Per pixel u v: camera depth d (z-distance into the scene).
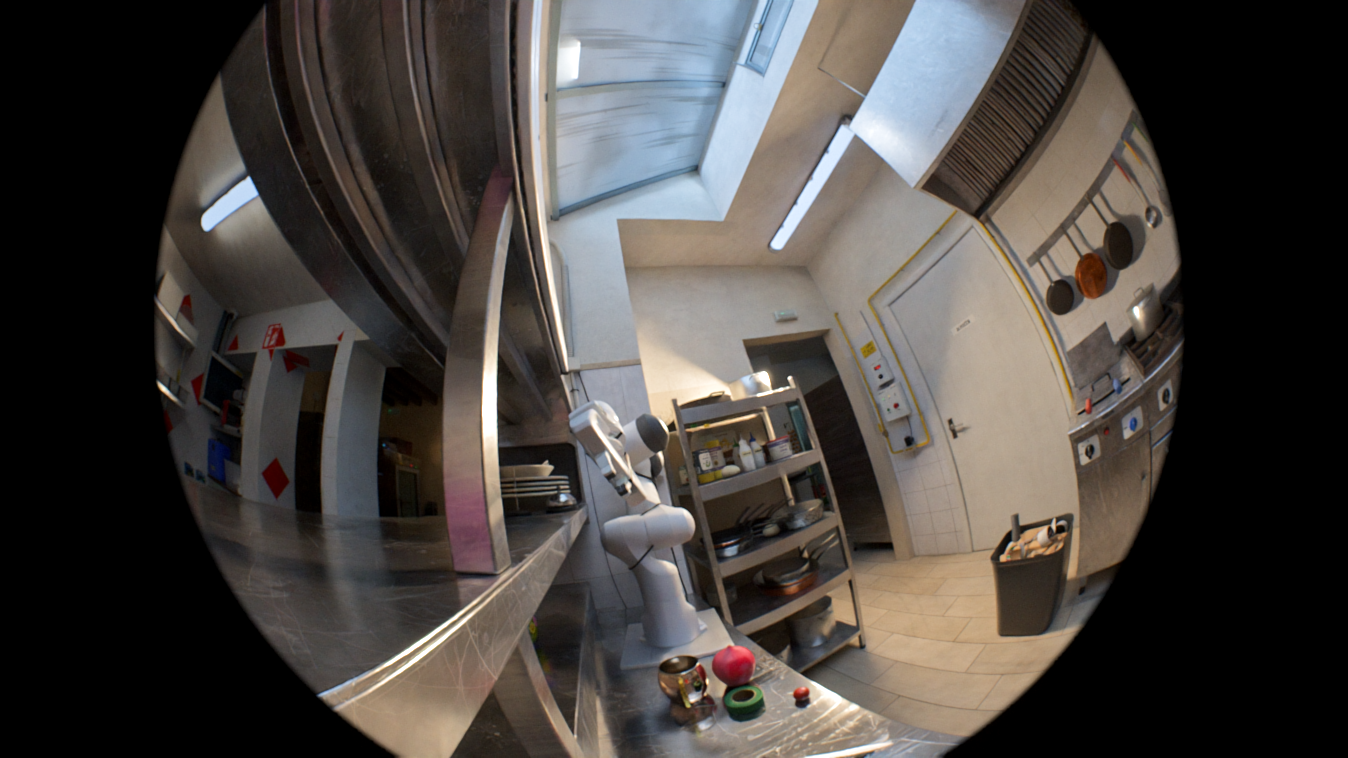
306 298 1.010
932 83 0.603
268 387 0.707
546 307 0.464
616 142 1.670
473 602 0.070
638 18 1.033
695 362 2.036
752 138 1.620
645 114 1.630
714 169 2.150
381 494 1.935
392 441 2.520
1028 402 0.884
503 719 0.111
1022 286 0.918
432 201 0.268
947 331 1.488
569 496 0.663
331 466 0.729
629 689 0.312
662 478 1.149
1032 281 0.868
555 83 1.061
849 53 1.062
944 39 0.457
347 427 0.905
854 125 1.022
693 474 1.209
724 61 1.612
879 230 1.964
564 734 0.055
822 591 0.966
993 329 1.153
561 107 1.233
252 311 0.769
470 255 0.214
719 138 2.006
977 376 1.261
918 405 1.707
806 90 1.287
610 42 1.079
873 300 2.108
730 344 2.172
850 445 2.369
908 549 1.493
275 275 0.754
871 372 2.159
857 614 0.887
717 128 2.010
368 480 0.954
